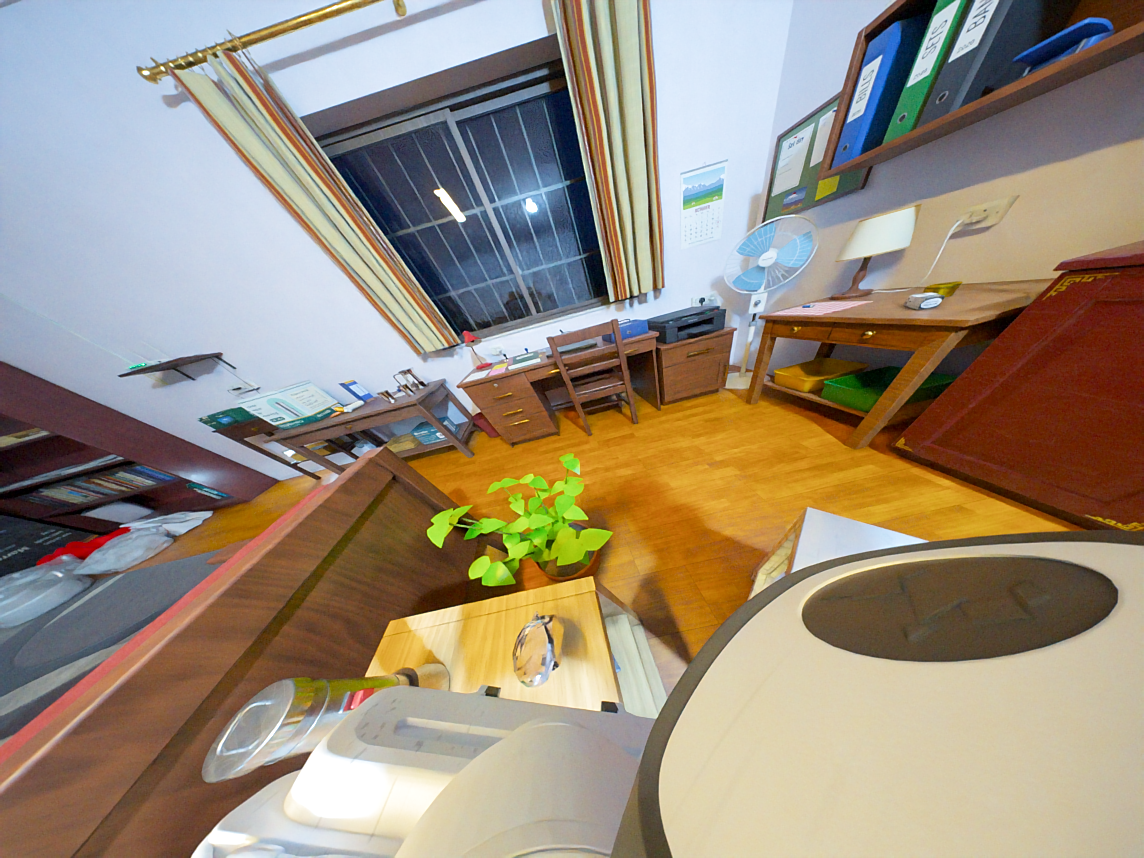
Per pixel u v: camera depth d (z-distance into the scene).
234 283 1.367
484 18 0.935
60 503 2.041
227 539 1.705
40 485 2.043
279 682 0.179
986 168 0.772
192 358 1.457
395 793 0.077
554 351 1.260
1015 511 0.735
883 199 0.997
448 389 1.967
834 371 1.347
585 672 0.254
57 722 0.179
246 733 0.157
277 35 0.858
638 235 1.377
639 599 0.772
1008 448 0.699
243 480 2.209
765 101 1.180
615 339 1.270
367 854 0.067
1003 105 0.660
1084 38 0.543
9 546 1.758
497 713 0.118
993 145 0.747
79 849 0.164
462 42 0.963
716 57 1.072
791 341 1.623
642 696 0.393
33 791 0.159
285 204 1.099
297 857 0.064
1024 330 0.600
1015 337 0.615
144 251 1.233
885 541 0.355
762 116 1.212
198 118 0.996
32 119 0.947
